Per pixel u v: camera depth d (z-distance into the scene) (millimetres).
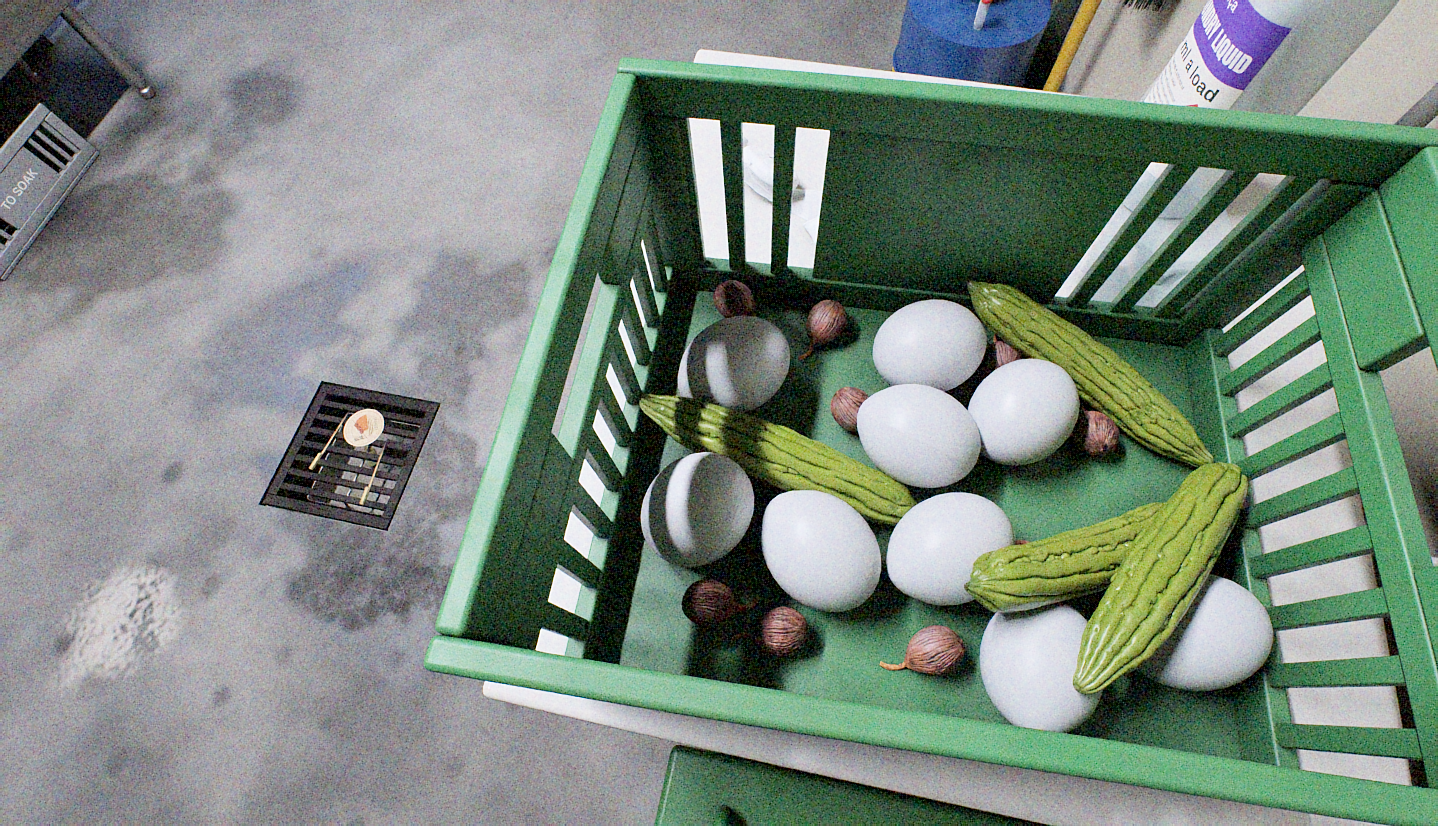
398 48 1909
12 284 1589
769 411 451
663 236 438
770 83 318
